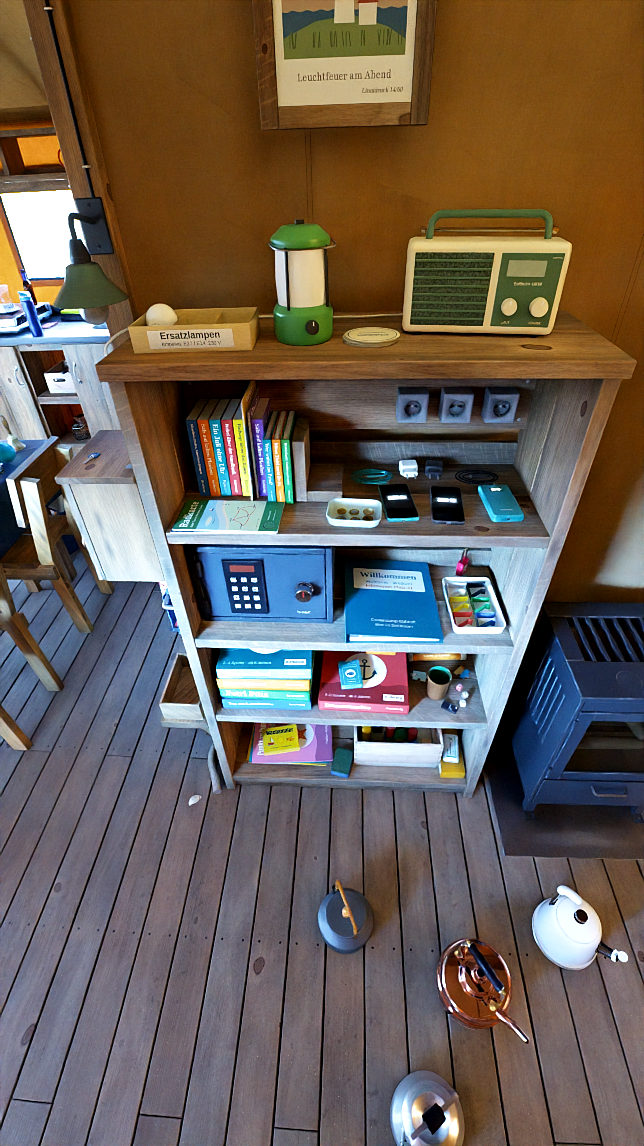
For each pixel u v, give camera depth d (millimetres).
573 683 1293
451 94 887
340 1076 1218
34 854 1646
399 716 1496
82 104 898
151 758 1911
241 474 1153
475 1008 1240
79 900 1539
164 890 1557
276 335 906
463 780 1718
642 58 832
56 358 3735
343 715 1505
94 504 1039
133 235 1063
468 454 1266
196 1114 1171
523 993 1335
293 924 1478
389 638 1268
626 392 1207
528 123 905
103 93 915
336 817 1721
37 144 3115
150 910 1514
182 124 945
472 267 835
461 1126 1104
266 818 1726
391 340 870
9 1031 1295
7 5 2216
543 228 845
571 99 878
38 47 850
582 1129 1131
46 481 2106
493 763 1855
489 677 1462
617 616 1460
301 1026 1296
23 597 2651
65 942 1455
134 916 1502
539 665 1551
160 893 1550
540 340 884
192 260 1097
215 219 1036
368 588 1387
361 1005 1327
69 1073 1230
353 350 860
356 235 1038
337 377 833
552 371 807
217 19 841
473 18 824
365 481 1224
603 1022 1280
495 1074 1212
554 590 1637
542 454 1083
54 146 3115
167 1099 1192
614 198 972
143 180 1001
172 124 946
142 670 2247
